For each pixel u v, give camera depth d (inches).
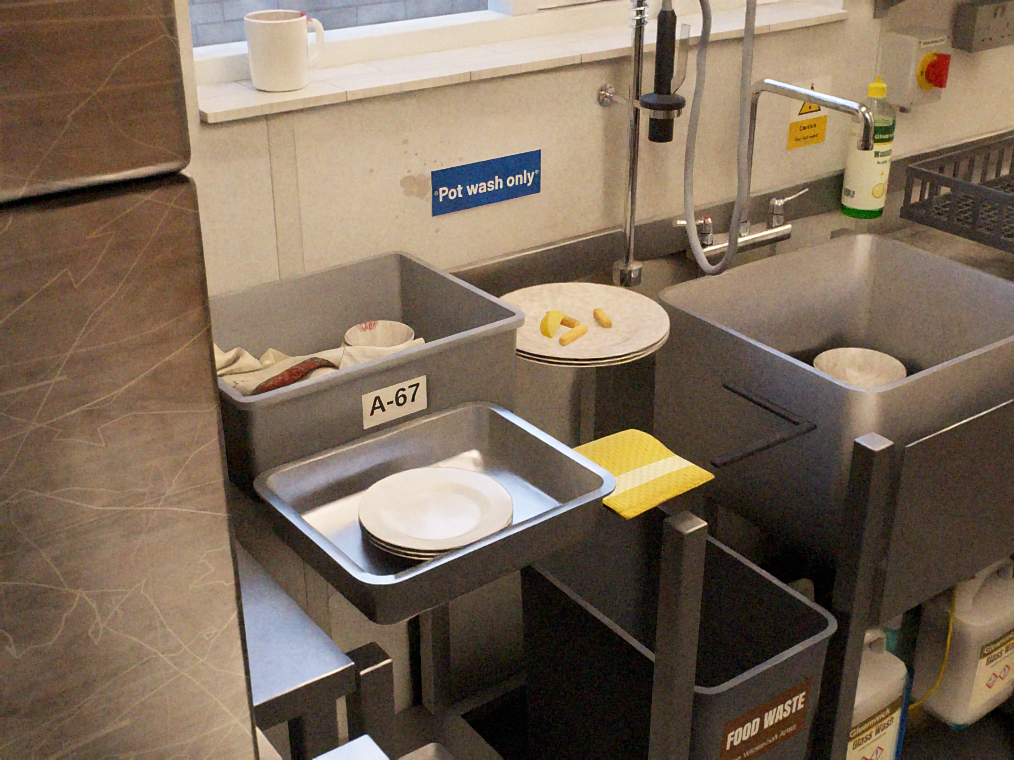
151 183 7.72
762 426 74.92
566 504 53.08
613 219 83.25
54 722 8.66
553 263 80.39
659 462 60.85
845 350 91.76
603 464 60.14
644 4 74.13
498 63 73.32
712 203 87.38
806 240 95.61
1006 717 97.61
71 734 8.77
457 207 75.34
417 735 84.22
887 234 99.28
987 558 75.18
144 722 9.10
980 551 74.34
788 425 73.10
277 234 69.07
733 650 77.12
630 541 82.05
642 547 82.08
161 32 7.38
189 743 9.41
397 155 71.74
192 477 8.60
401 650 86.14
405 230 73.91
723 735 66.67
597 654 71.57
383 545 53.49
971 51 96.05
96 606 8.52
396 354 59.13
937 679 86.31
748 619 75.34
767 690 67.57
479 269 77.06
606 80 78.67
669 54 73.16
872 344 92.54
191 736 9.40
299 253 70.31
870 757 80.08
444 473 57.91
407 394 60.59
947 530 71.14
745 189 70.21
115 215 7.62
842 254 89.92
